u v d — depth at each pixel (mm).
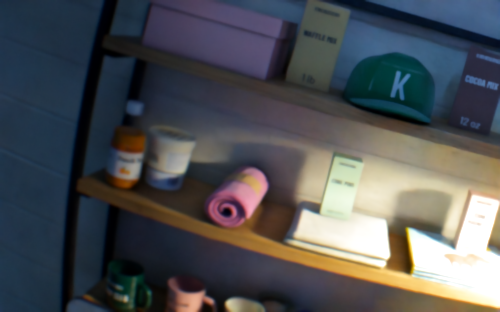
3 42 1026
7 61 1031
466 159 1216
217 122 1127
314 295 1180
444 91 1200
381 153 1187
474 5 1199
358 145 1177
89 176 891
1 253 1044
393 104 939
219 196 900
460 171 1215
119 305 933
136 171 919
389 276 955
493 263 1088
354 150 1177
